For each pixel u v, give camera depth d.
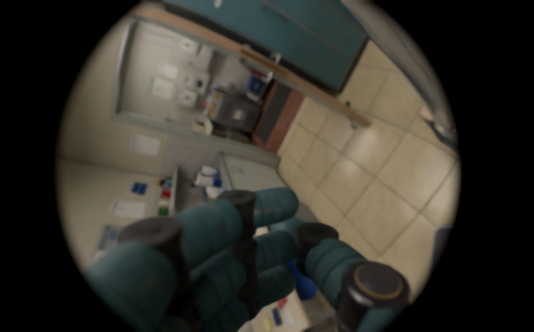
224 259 0.108
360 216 1.409
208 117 3.126
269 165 2.550
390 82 1.357
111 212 1.449
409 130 1.184
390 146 1.296
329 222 1.664
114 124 1.686
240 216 0.102
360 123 1.567
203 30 0.799
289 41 1.387
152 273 0.055
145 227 0.075
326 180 1.795
